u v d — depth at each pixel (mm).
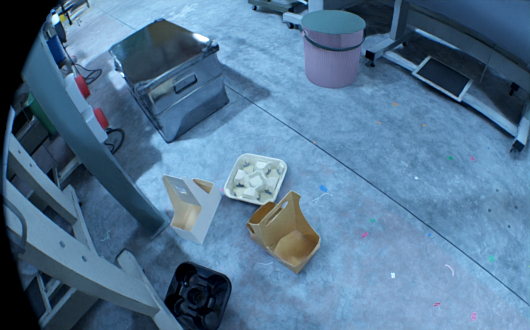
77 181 1097
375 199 1045
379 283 867
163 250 923
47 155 1217
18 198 270
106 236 939
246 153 1172
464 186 1072
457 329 752
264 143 1201
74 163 1056
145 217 882
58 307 459
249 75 1489
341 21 1203
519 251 890
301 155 1163
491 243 922
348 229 979
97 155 600
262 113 1307
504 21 750
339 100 1355
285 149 1181
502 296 797
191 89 1131
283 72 1495
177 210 915
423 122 1277
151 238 941
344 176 1104
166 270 880
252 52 1637
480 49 1231
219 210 1021
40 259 277
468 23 883
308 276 886
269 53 1621
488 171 1116
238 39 1755
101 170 634
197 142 1213
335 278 881
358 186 1078
